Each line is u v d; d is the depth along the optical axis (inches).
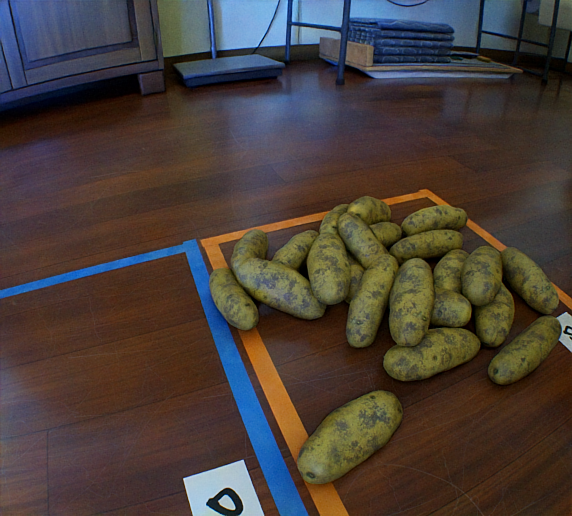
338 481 10.53
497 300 14.64
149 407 12.64
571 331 14.69
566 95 58.75
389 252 18.55
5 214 24.37
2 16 36.70
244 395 13.10
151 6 43.88
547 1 68.00
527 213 22.99
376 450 10.73
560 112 46.91
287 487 10.42
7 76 41.21
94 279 18.32
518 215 22.77
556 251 19.56
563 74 84.12
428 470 10.61
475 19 79.69
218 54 65.71
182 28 60.83
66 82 45.18
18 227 22.77
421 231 19.92
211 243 20.59
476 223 21.95
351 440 10.30
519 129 38.10
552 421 11.43
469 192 25.22
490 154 31.28
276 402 12.86
